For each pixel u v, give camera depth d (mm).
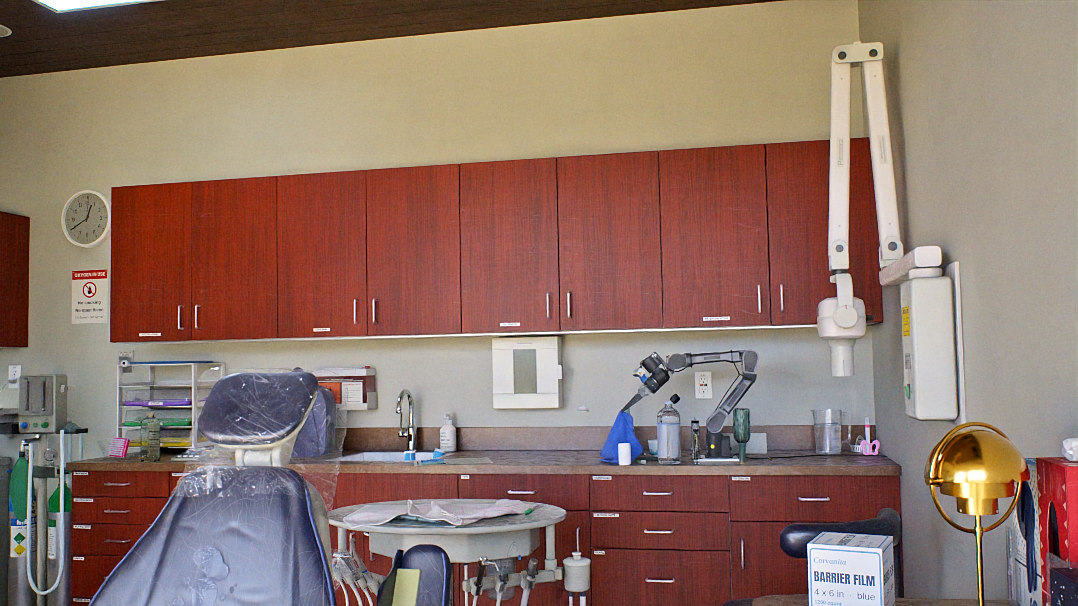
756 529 3274
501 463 3508
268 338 3984
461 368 4121
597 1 3885
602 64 4060
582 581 2629
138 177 4510
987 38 1931
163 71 4512
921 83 2621
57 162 4611
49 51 4337
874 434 3734
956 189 2250
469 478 3500
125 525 3790
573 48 4091
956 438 1320
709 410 3888
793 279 3525
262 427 1655
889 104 3166
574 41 4092
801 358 3822
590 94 4065
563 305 3704
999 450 1283
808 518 3240
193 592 1567
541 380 3933
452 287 3804
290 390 1713
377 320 3864
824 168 3523
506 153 4130
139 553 1613
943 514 1312
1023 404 1767
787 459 3446
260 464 1706
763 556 3264
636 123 4016
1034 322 1687
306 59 4356
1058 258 1549
